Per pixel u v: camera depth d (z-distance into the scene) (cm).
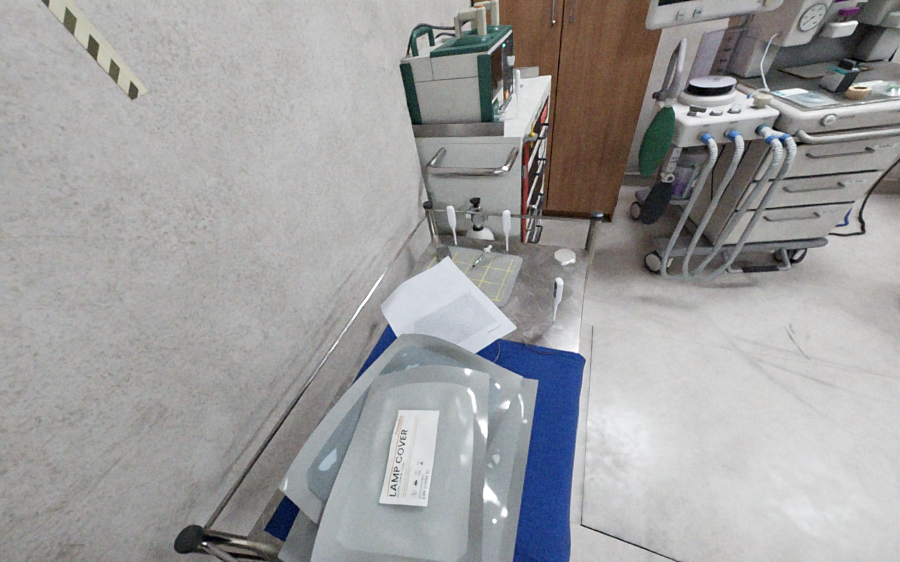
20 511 29.1
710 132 116.1
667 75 126.7
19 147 26.0
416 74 86.4
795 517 98.6
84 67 28.6
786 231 147.9
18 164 26.1
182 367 40.0
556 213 227.2
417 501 35.6
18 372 27.7
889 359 127.2
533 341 60.5
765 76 130.3
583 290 67.7
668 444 117.4
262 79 44.1
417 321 68.0
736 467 109.6
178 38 34.6
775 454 110.6
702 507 103.4
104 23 29.4
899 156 179.9
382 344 65.1
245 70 41.7
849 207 137.3
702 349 141.5
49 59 26.7
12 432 27.9
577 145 184.8
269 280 50.0
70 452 31.6
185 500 42.9
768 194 113.7
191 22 35.5
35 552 30.4
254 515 54.2
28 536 29.8
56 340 29.6
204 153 38.7
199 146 38.1
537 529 40.5
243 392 48.7
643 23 139.7
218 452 46.3
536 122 108.3
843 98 106.4
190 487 43.3
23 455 28.7
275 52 45.2
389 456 39.9
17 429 28.2
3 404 27.2
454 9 139.2
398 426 42.3
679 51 105.4
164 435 39.3
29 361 28.2
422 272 79.1
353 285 70.2
